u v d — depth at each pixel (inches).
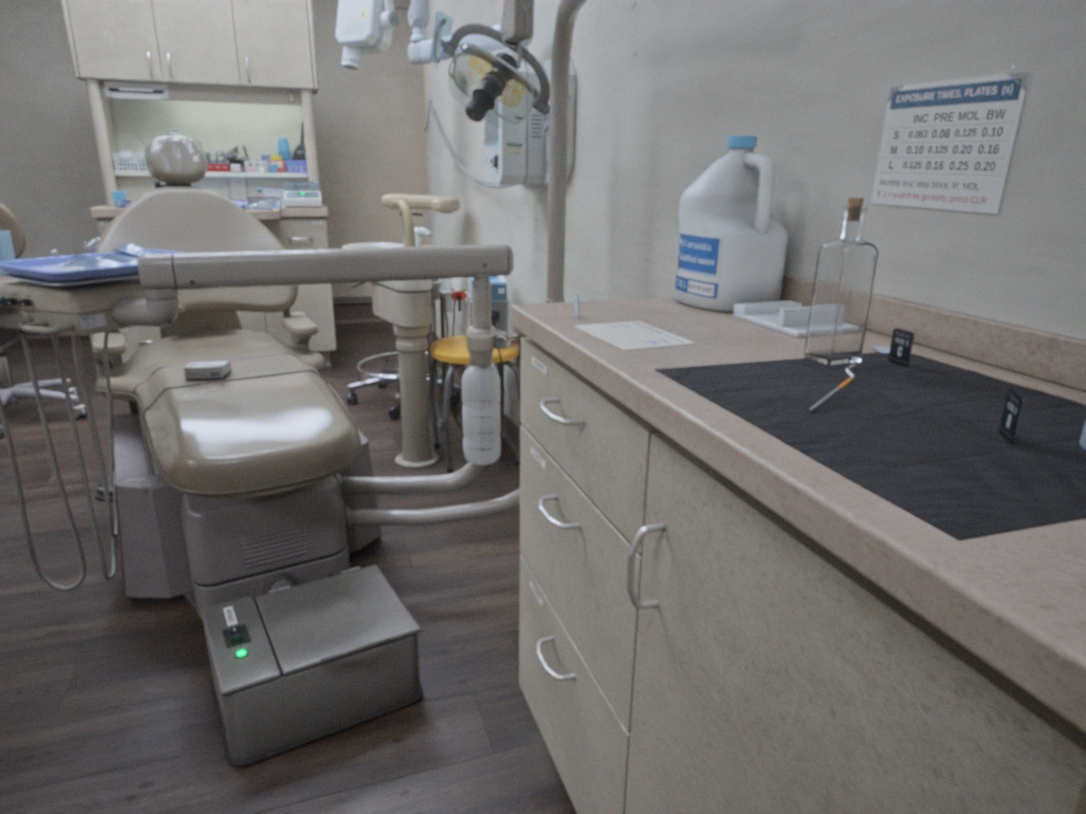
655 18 59.76
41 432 116.40
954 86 33.79
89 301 56.38
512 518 90.23
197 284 57.05
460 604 72.29
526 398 46.37
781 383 29.25
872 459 21.64
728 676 25.65
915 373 31.07
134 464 72.20
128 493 67.74
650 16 60.52
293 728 53.62
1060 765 14.06
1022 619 14.02
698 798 28.71
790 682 22.18
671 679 30.04
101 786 50.56
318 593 61.50
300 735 54.11
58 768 52.00
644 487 30.85
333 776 51.69
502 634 67.74
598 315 42.61
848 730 19.85
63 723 56.17
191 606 71.27
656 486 29.73
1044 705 14.79
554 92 61.33
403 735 55.51
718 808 27.23
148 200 91.84
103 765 52.32
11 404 121.67
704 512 26.21
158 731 55.53
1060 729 14.16
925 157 35.68
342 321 200.77
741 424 24.57
